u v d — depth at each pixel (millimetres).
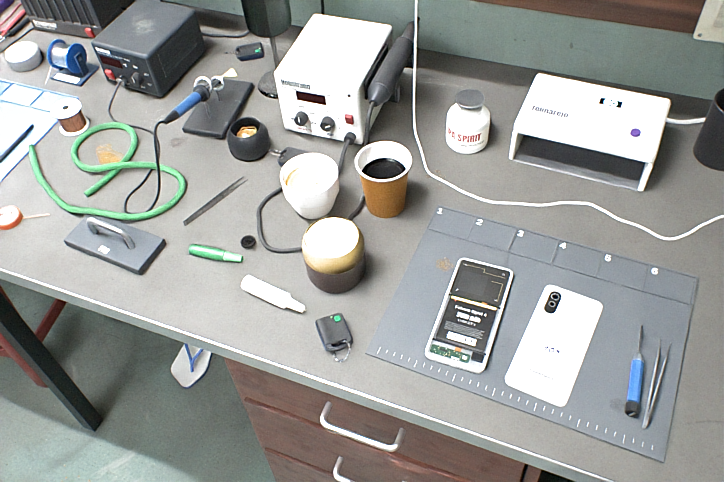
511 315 910
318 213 1020
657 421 807
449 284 940
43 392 1777
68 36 1399
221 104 1206
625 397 828
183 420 1699
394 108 1190
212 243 1030
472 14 1198
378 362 884
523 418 823
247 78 1272
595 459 787
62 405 1750
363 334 912
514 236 989
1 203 1115
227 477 1601
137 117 1225
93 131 1200
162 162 1148
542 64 1218
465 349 879
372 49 1093
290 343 912
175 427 1689
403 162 1009
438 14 1224
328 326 910
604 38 1137
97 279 1003
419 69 1252
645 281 925
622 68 1165
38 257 1038
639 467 778
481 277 943
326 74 1063
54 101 1265
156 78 1215
